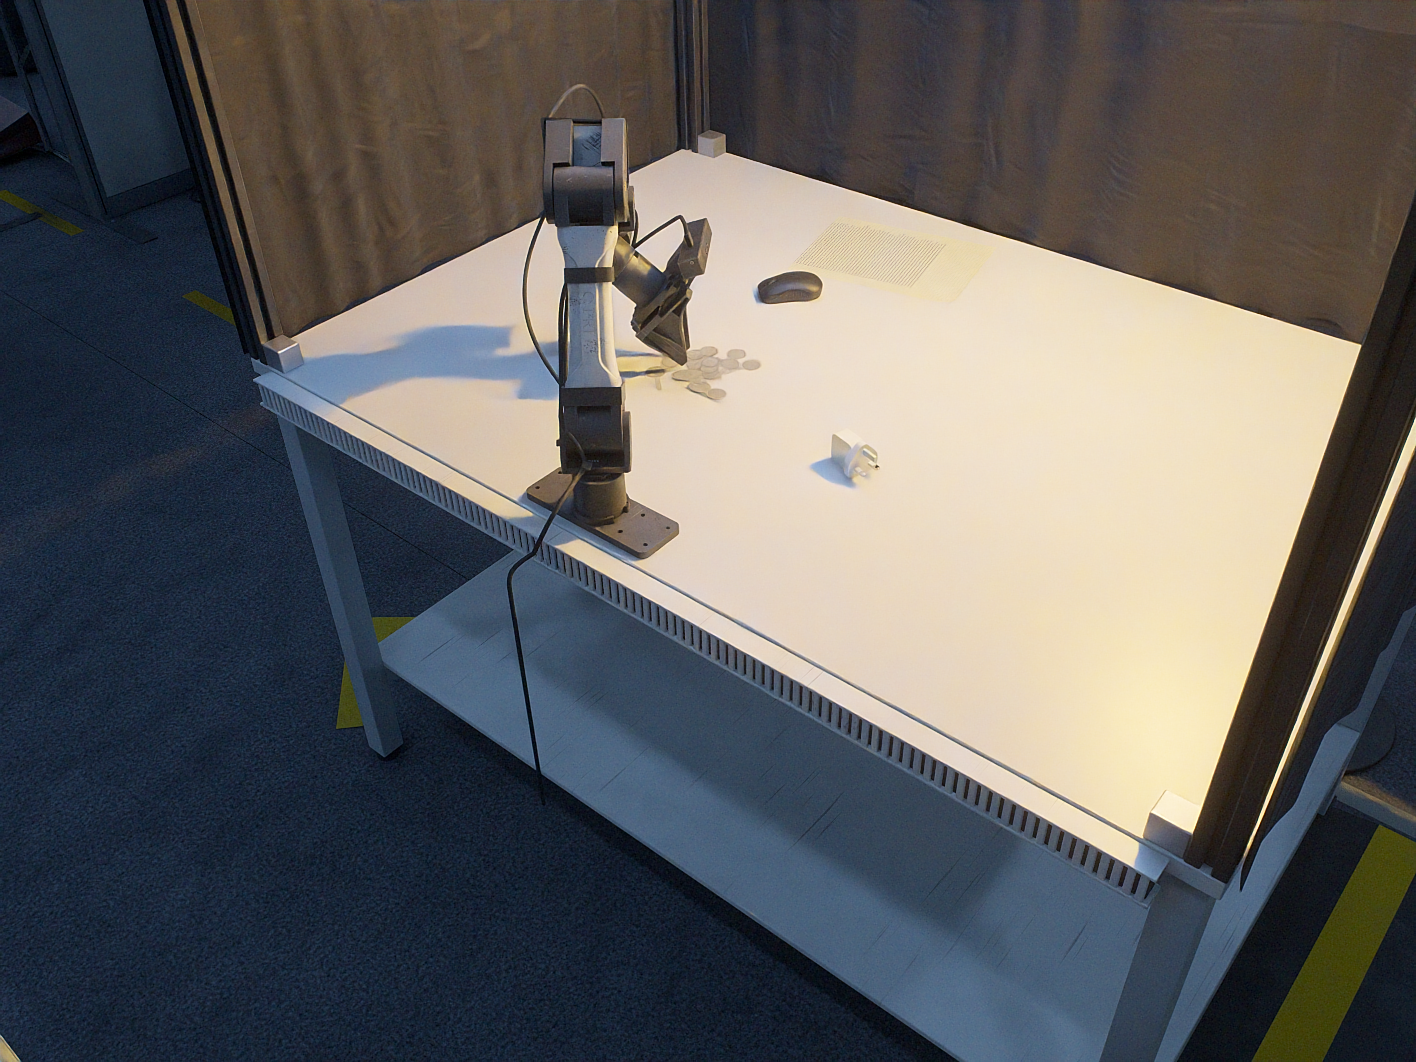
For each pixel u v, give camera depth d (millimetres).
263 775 2360
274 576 2805
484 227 2128
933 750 1247
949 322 1892
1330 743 2062
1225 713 1273
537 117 2130
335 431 1728
